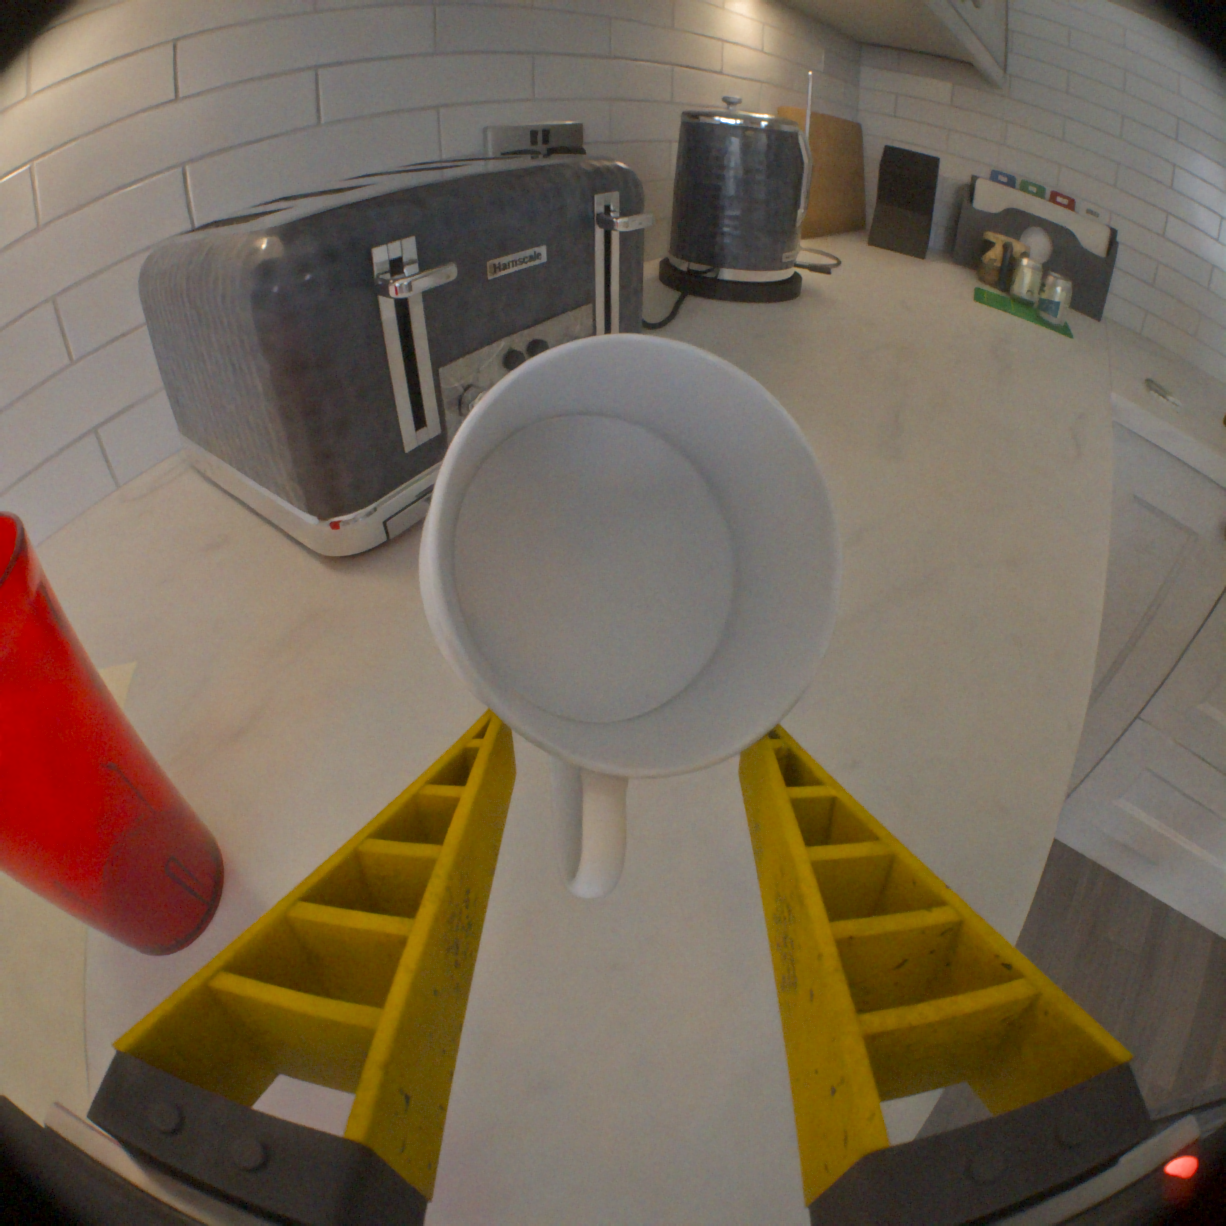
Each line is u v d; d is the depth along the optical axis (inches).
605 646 6.44
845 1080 2.03
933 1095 5.78
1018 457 17.30
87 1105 4.51
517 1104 6.06
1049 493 15.87
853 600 12.44
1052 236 34.15
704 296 26.71
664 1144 5.69
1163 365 30.45
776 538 5.38
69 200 9.83
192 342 11.31
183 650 11.31
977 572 13.15
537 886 8.31
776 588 5.39
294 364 9.71
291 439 10.81
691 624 6.41
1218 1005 27.58
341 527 12.23
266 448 11.59
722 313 25.22
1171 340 34.07
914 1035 2.25
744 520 5.75
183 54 9.56
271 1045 2.51
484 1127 5.79
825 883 3.45
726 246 25.11
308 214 8.79
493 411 4.06
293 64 12.76
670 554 6.57
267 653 11.31
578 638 6.40
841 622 11.99
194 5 8.40
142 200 11.95
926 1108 5.66
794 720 10.35
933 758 9.70
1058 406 20.95
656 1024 6.89
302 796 9.14
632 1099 6.15
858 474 15.90
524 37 18.24
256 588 12.67
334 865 3.27
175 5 7.87
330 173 16.62
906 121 38.85
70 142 8.60
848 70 36.62
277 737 9.93
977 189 36.45
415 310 10.91
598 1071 6.43
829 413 18.44
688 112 22.59
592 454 6.17
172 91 10.25
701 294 26.71
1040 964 35.84
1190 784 30.00
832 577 4.90
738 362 21.09
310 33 12.30
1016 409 20.10
